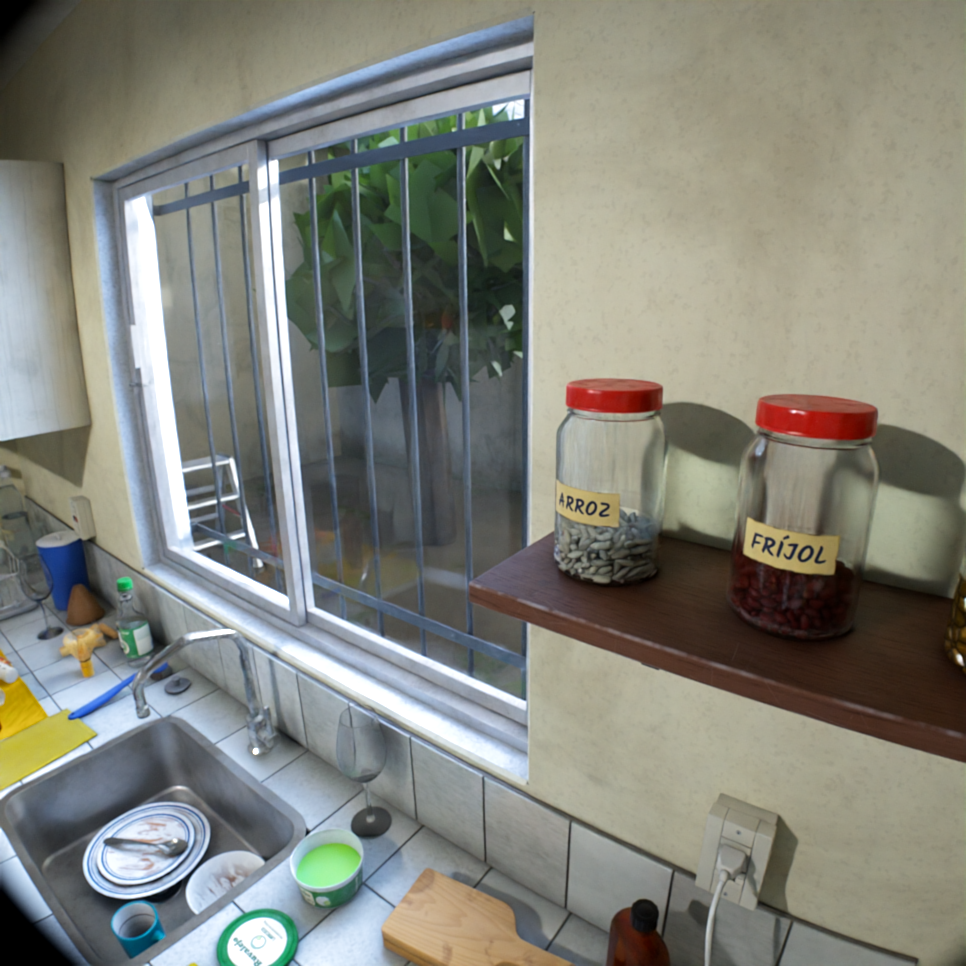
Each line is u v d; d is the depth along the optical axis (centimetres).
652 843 70.8
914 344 45.0
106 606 163.7
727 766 62.6
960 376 43.6
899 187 43.1
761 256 50.2
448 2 61.5
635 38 51.6
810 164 46.3
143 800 114.8
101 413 139.9
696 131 50.7
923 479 46.7
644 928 59.4
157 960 68.2
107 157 113.7
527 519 80.8
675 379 56.9
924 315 44.2
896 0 39.6
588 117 55.9
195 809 112.4
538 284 63.1
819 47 43.7
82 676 130.6
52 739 108.2
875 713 33.5
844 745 54.8
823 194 46.3
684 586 49.7
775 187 48.3
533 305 64.0
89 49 112.2
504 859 86.0
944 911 51.4
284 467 108.1
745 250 50.8
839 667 38.0
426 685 99.2
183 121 94.7
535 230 61.9
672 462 58.9
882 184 43.7
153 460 139.2
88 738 109.9
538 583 50.1
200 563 137.1
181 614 133.4
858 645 40.5
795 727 57.3
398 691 100.9
